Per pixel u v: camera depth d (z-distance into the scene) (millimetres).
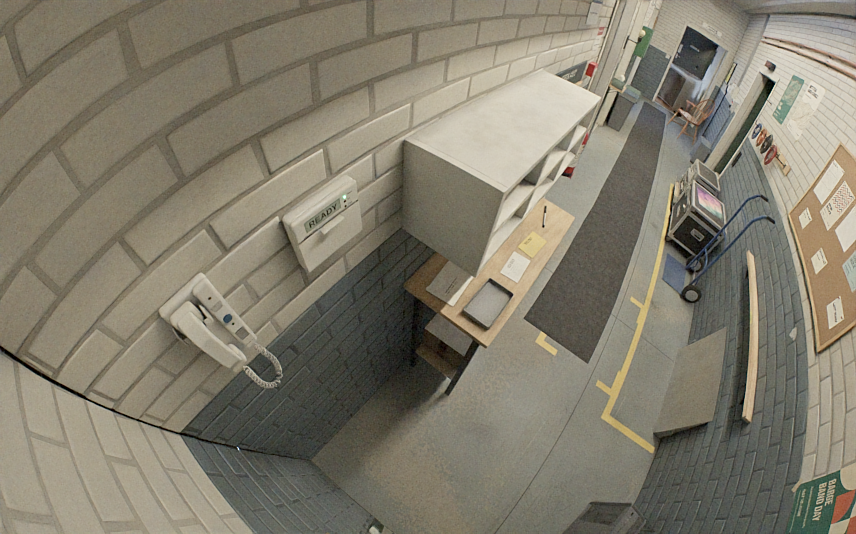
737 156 2406
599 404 1791
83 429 227
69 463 158
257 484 672
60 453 152
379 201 726
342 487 1455
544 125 744
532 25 751
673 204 3084
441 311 1069
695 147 3777
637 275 2410
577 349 2000
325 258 615
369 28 395
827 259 718
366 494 1447
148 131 237
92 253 238
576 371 1917
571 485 1504
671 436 1547
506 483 1520
